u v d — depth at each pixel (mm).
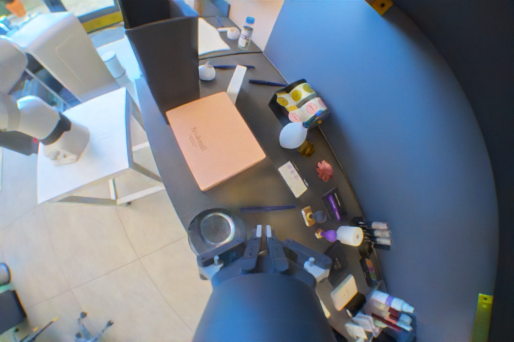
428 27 68
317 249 325
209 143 247
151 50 125
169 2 159
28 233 467
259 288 57
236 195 304
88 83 626
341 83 288
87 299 563
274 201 324
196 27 130
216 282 86
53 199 269
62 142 246
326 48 265
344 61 250
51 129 198
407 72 155
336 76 289
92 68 599
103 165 353
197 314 840
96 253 719
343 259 324
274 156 351
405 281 278
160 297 800
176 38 130
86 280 615
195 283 920
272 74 428
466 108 94
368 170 328
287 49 359
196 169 231
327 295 300
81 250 671
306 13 241
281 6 289
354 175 377
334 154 415
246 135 271
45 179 253
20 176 517
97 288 633
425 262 215
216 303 53
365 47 194
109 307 618
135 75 1161
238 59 407
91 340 388
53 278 480
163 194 1028
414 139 196
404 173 239
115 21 1164
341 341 202
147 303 748
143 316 697
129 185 953
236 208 297
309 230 331
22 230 439
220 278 90
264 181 329
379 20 141
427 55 112
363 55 207
